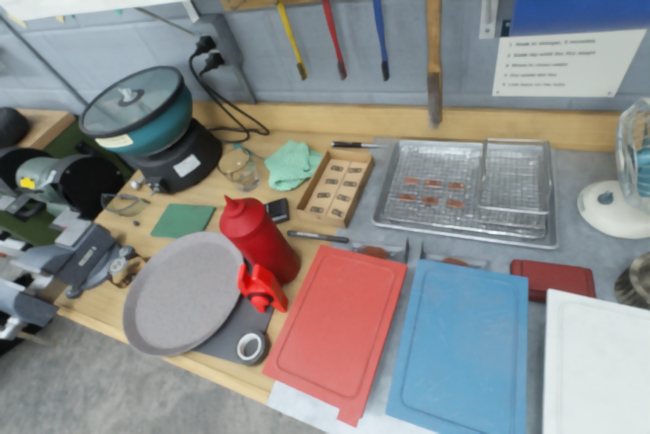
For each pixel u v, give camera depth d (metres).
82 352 1.749
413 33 0.641
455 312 0.470
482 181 0.583
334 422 0.510
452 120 0.744
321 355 0.478
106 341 1.754
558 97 0.646
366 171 0.765
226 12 0.746
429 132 0.794
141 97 0.793
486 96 0.696
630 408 0.368
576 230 0.598
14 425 1.600
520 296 0.462
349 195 0.766
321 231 0.729
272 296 0.569
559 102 0.651
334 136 0.906
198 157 0.887
